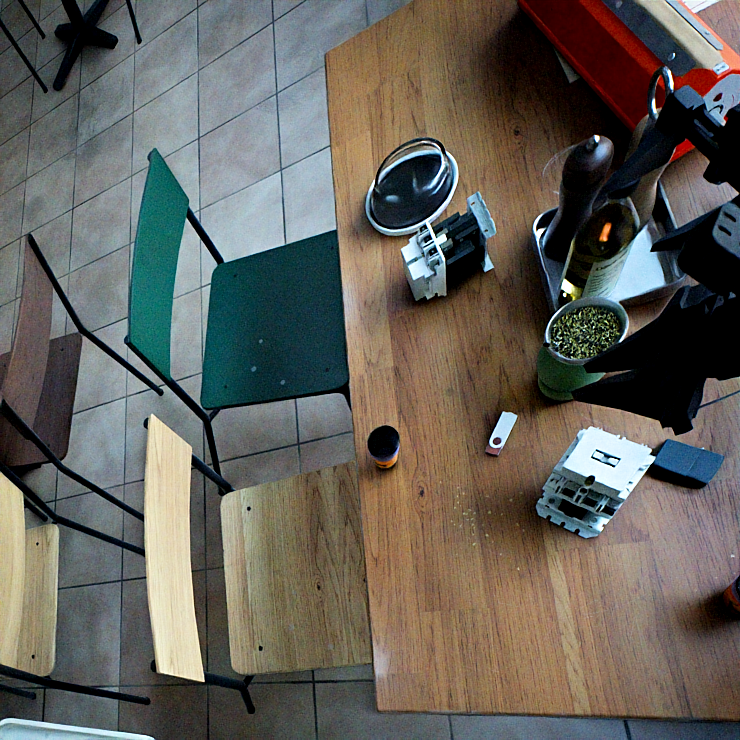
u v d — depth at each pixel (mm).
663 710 679
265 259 1476
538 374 789
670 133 584
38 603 1610
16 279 2764
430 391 901
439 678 802
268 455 1828
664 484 726
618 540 736
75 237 2602
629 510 738
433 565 840
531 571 775
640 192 758
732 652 662
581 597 741
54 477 2310
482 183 937
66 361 1785
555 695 731
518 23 971
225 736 1687
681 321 526
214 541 1859
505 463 822
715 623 674
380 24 1116
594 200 835
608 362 577
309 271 1398
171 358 2134
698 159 792
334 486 1238
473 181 945
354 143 1083
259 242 2045
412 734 1433
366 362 968
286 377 1363
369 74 1102
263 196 2085
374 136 1064
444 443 872
